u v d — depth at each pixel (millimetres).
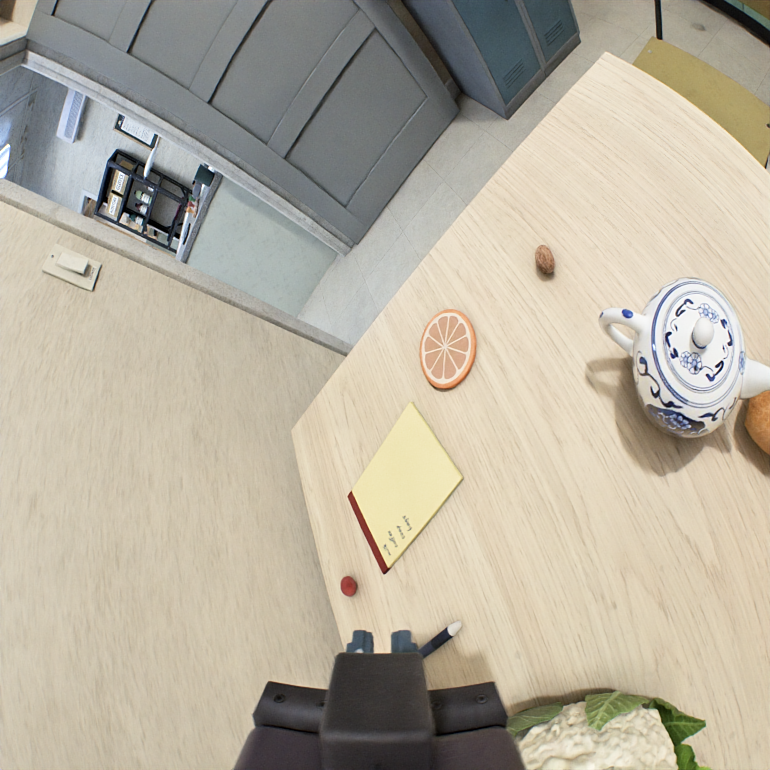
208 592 332
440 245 407
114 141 1971
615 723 124
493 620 269
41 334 272
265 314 742
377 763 57
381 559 365
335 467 460
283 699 88
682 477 185
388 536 366
